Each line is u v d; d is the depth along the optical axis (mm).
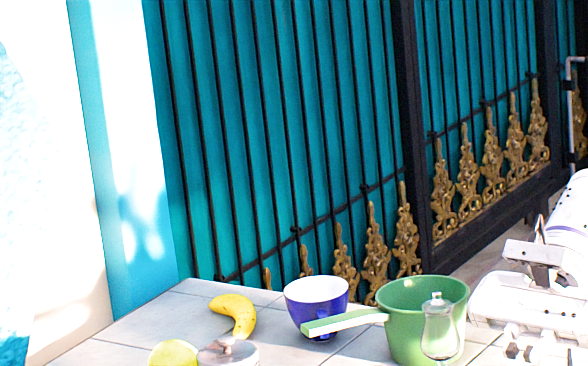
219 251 3553
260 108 3640
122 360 2366
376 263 4099
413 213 4253
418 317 2191
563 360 2209
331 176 3924
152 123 2559
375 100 4032
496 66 4628
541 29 4810
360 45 3979
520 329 2108
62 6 2427
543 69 4850
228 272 3591
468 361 2240
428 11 4255
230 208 3574
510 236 4897
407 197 4247
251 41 3583
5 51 2288
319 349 2330
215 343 2174
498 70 4641
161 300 2576
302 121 3791
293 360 2303
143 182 2554
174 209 3400
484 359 2239
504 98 4691
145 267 2578
